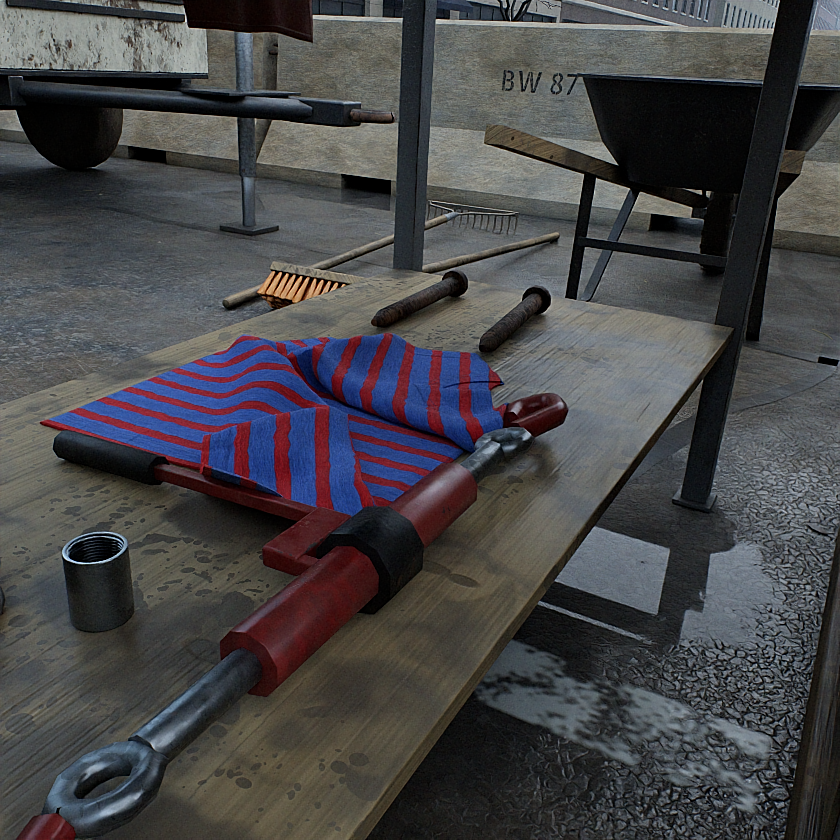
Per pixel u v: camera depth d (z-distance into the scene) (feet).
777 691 3.106
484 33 12.885
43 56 9.953
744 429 5.393
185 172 14.997
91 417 2.639
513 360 3.399
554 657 3.214
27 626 1.709
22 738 1.438
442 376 3.147
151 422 2.628
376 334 3.624
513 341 3.632
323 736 1.474
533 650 3.245
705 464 4.294
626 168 7.411
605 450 2.640
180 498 2.221
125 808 1.168
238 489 2.091
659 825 2.528
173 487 2.274
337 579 1.650
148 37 11.210
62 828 1.142
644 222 11.925
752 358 6.764
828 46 10.814
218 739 1.455
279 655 1.473
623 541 4.031
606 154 12.351
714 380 4.134
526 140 6.176
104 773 1.276
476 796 2.589
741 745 2.843
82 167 14.449
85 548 1.739
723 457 4.980
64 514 2.117
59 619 1.734
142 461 2.209
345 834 1.292
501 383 3.127
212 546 2.015
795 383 6.250
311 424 2.459
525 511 2.252
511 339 3.657
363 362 3.124
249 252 9.370
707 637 3.379
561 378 3.231
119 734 1.455
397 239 4.747
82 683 1.566
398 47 13.609
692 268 9.784
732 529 4.194
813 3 3.459
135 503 2.185
